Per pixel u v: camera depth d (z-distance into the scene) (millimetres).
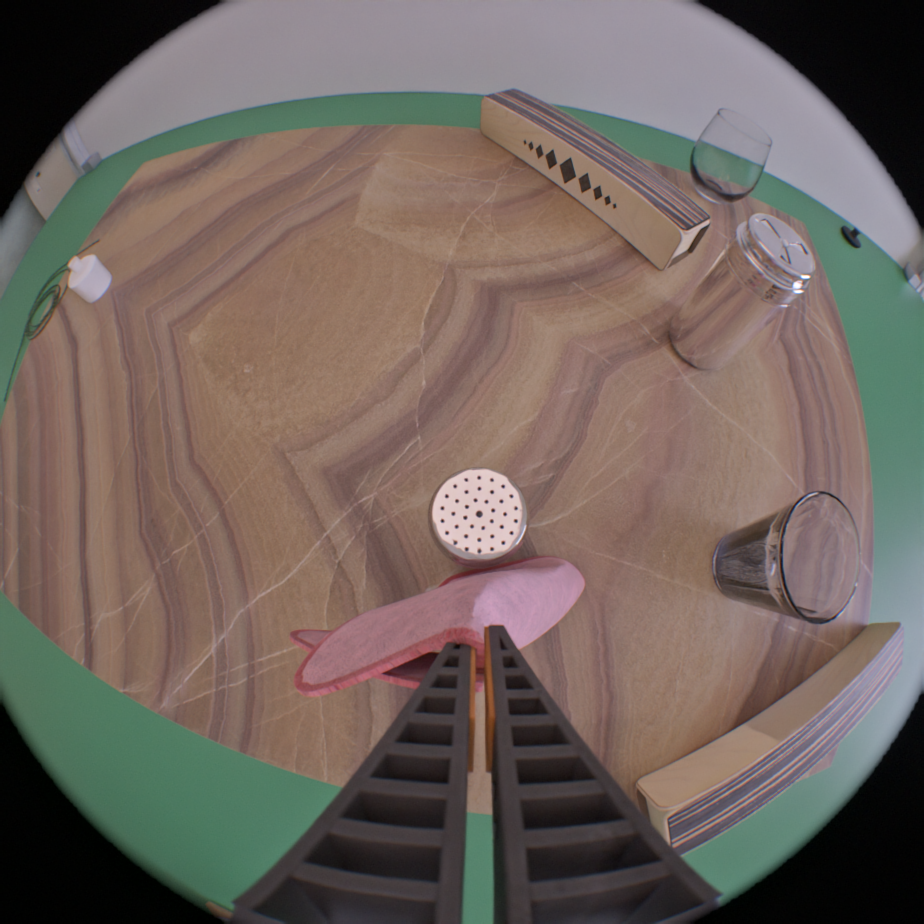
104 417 317
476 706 255
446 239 363
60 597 267
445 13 318
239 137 443
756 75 263
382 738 52
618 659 262
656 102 397
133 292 360
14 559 274
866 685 189
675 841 171
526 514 212
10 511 289
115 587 273
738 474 299
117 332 345
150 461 304
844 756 212
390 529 290
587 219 373
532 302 342
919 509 284
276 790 233
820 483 295
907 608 253
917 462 300
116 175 456
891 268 400
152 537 286
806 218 404
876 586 265
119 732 236
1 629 247
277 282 353
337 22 327
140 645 261
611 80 385
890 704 218
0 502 292
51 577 272
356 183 392
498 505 213
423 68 417
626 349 329
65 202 464
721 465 301
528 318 337
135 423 315
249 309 345
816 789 205
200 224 385
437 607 112
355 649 119
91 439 311
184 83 381
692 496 294
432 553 285
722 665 257
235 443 308
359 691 258
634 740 244
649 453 304
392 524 290
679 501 293
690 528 287
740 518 288
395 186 388
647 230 333
